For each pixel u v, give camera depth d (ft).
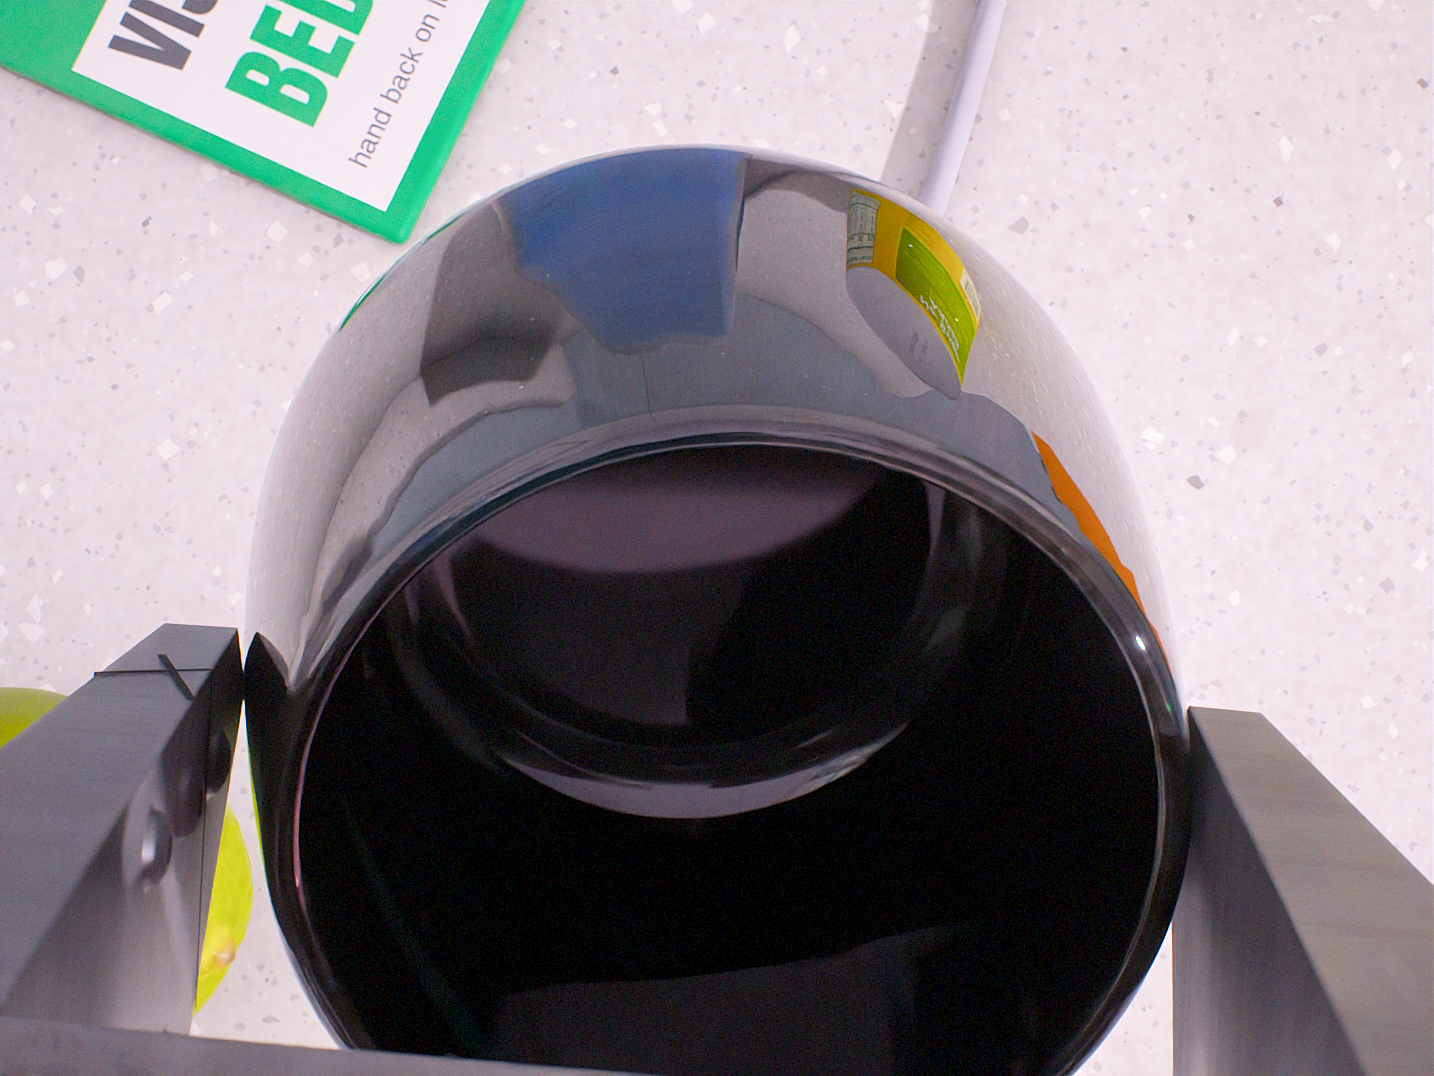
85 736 0.824
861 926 1.077
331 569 0.870
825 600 1.108
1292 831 0.831
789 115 1.768
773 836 1.124
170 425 1.754
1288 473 1.740
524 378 0.872
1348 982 0.720
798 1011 1.043
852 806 1.121
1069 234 1.758
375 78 1.757
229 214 1.768
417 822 1.081
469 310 0.922
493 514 0.844
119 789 0.783
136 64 1.760
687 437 0.838
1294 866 0.802
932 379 0.877
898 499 1.095
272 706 0.878
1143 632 0.873
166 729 0.836
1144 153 1.762
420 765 1.097
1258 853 0.812
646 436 0.838
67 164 1.773
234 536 1.746
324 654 0.857
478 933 1.051
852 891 1.097
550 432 0.845
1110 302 1.753
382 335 0.951
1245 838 0.833
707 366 0.857
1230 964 0.838
